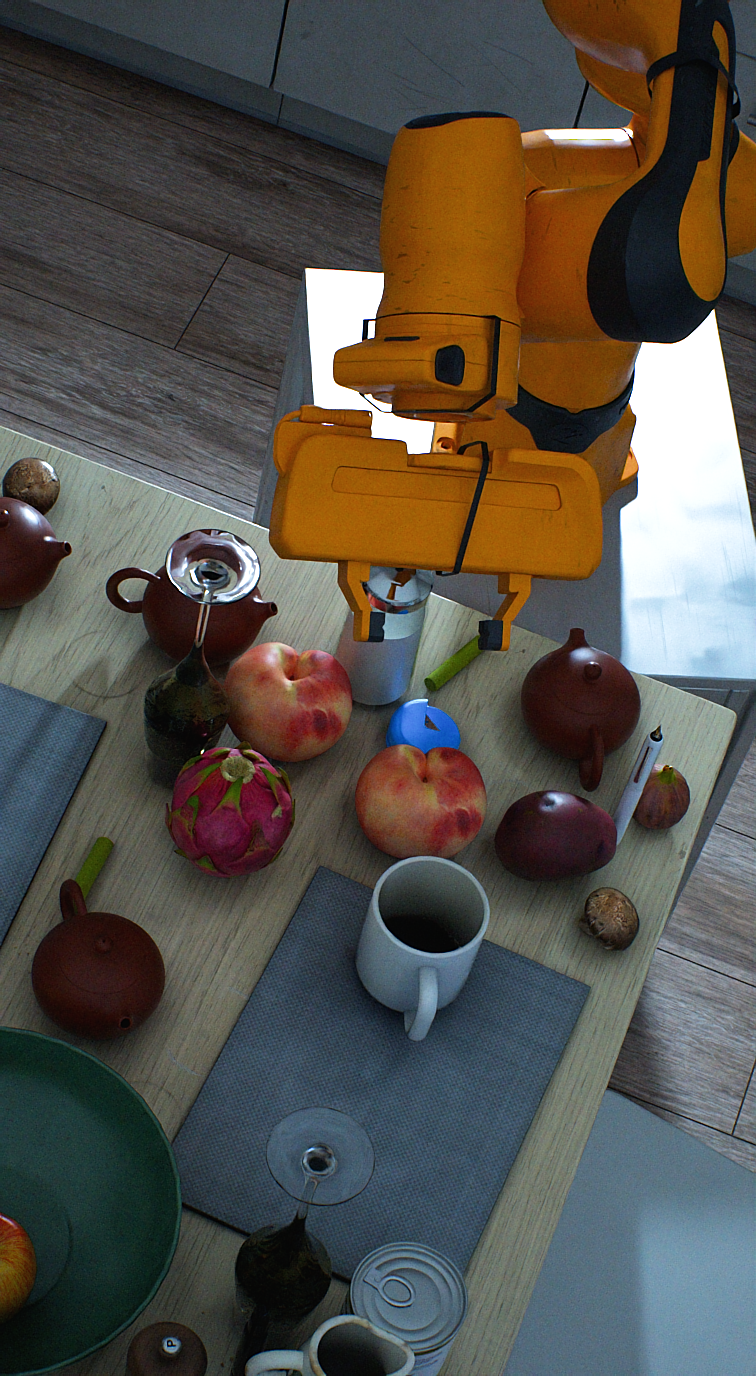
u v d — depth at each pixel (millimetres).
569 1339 2229
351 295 2633
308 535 1691
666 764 2163
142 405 3312
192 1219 1925
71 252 3434
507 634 1736
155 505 2274
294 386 2718
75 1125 1921
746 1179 2336
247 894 2080
